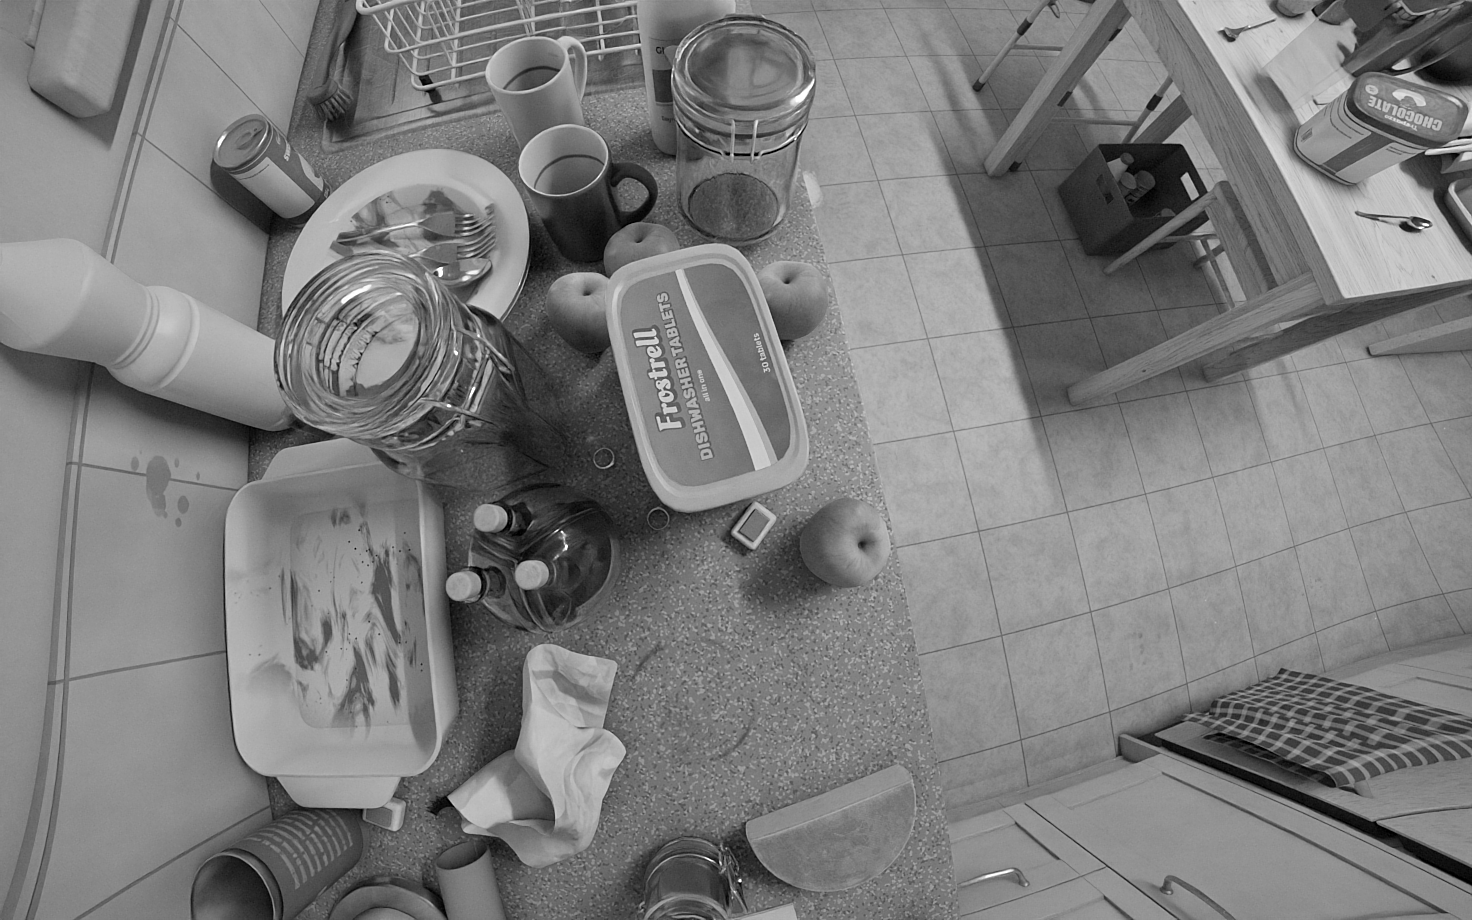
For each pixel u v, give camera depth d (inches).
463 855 13.56
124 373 10.34
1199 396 54.09
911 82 63.57
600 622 15.18
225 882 10.41
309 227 16.88
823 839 12.81
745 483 11.37
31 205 9.67
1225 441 52.90
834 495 15.96
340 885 13.30
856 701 14.66
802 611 15.23
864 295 56.55
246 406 13.82
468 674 14.83
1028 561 50.30
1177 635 48.35
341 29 19.47
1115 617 48.93
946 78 63.85
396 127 19.05
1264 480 51.85
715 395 11.83
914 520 51.28
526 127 16.39
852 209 58.97
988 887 30.64
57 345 8.46
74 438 10.04
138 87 12.35
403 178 17.40
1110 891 26.59
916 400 53.95
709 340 12.12
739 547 15.64
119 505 11.03
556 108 15.97
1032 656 48.28
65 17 10.22
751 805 14.05
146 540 11.71
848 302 56.36
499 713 14.60
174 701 11.49
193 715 11.98
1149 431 53.18
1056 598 49.46
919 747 14.35
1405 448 52.58
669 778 14.22
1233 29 29.26
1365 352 55.56
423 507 13.79
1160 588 49.46
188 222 14.09
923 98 62.95
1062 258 57.79
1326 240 25.51
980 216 58.92
